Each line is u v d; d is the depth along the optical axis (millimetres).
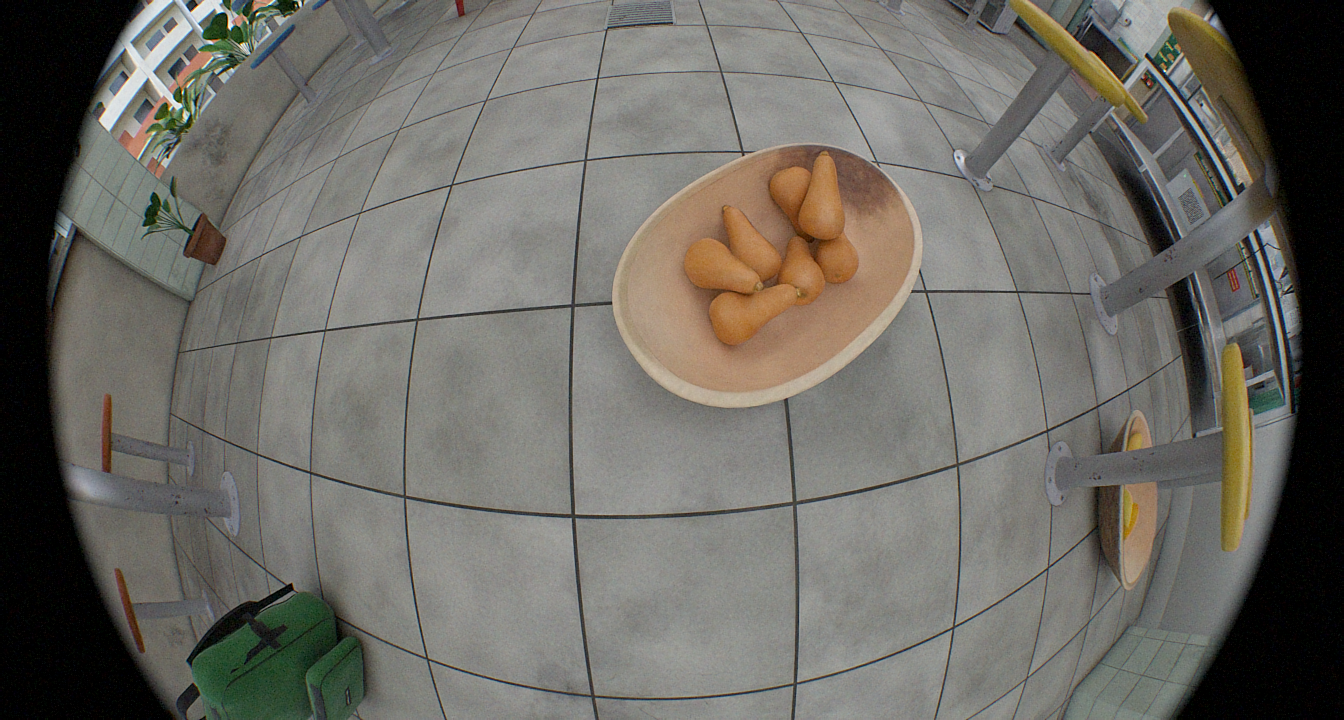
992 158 539
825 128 635
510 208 576
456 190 598
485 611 374
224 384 470
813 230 432
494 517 421
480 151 631
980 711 247
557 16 848
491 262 542
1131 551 242
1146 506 254
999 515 392
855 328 409
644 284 434
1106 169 752
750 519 421
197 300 580
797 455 446
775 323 486
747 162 460
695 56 722
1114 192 697
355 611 344
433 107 710
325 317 521
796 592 386
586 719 318
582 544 413
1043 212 597
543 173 599
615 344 496
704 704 330
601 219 561
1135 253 588
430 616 362
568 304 516
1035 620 302
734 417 463
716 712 324
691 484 438
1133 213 674
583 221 561
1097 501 360
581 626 374
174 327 478
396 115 721
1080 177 681
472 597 380
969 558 376
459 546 405
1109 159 801
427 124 685
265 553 345
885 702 303
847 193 498
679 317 462
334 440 445
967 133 670
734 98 661
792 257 457
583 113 652
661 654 361
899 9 963
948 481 421
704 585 395
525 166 607
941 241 551
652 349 384
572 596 389
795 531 414
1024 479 406
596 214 565
